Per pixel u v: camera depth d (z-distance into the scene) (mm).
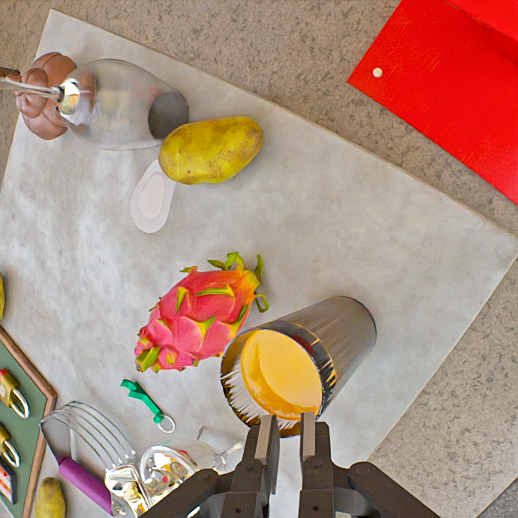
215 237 420
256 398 288
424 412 899
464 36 743
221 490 172
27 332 617
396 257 338
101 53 467
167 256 454
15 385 619
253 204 395
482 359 826
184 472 367
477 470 854
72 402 567
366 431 370
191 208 430
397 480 948
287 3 918
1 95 1529
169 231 448
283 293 392
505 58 714
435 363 333
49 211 549
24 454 662
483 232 303
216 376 444
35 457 646
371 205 342
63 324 565
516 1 312
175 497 164
